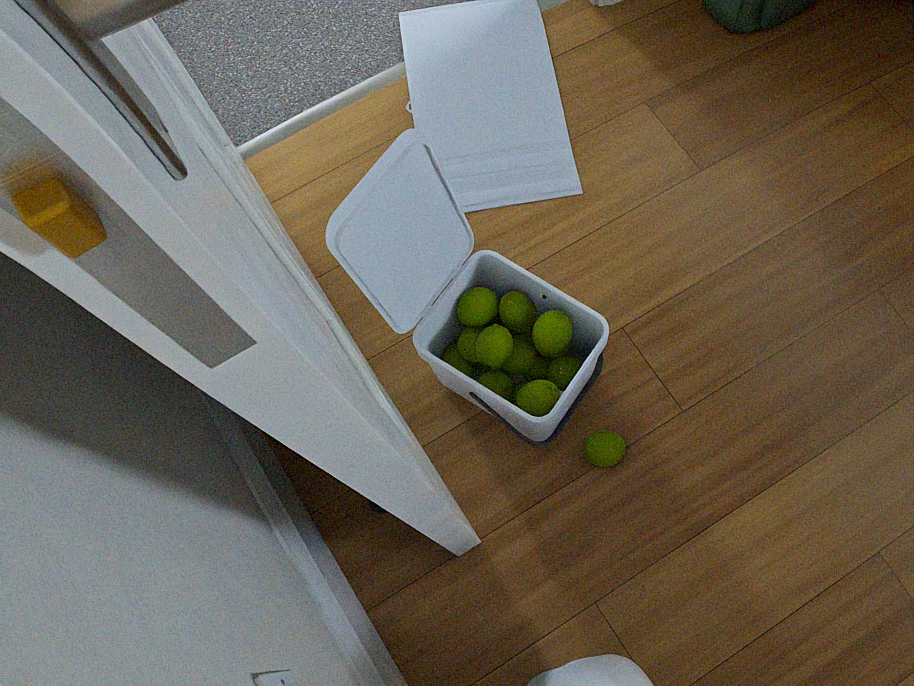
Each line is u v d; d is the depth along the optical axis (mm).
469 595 1151
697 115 1387
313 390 365
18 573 410
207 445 942
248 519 924
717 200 1341
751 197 1344
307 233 1304
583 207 1330
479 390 1047
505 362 1115
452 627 1138
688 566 1171
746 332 1276
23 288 643
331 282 1281
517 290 1159
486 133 1361
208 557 723
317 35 1421
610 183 1344
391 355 1249
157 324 248
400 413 1223
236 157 1062
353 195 843
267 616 783
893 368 1265
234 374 309
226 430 1044
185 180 276
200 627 611
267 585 843
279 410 363
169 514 691
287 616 845
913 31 1465
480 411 1228
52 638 405
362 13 1437
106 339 790
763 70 1421
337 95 1381
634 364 1256
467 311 1117
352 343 1066
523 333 1184
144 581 562
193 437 904
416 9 1441
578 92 1394
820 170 1364
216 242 263
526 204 1329
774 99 1403
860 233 1331
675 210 1333
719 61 1423
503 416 1159
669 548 1177
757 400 1244
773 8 1341
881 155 1377
